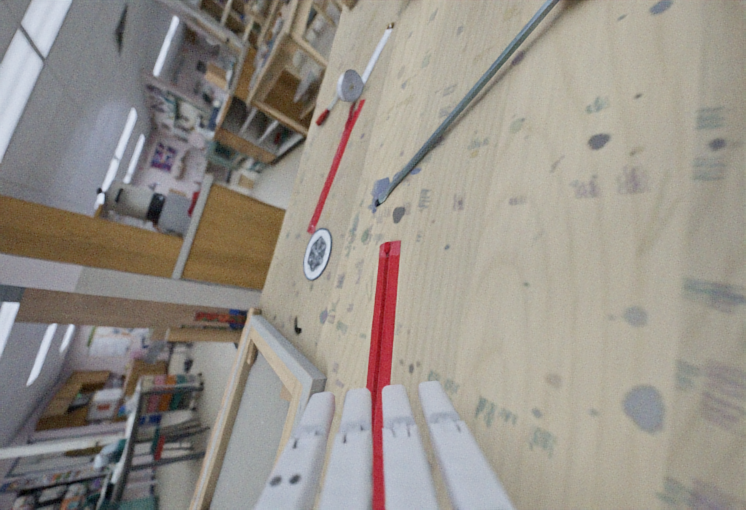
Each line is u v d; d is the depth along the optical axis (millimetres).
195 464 3140
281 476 83
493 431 156
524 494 138
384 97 371
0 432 4209
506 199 188
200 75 8534
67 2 2463
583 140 160
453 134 246
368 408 120
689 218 118
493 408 159
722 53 123
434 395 122
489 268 184
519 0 227
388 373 230
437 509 68
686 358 109
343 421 110
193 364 4989
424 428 191
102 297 1786
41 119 2684
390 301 250
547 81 188
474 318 183
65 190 3744
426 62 312
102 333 7415
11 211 1022
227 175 9164
